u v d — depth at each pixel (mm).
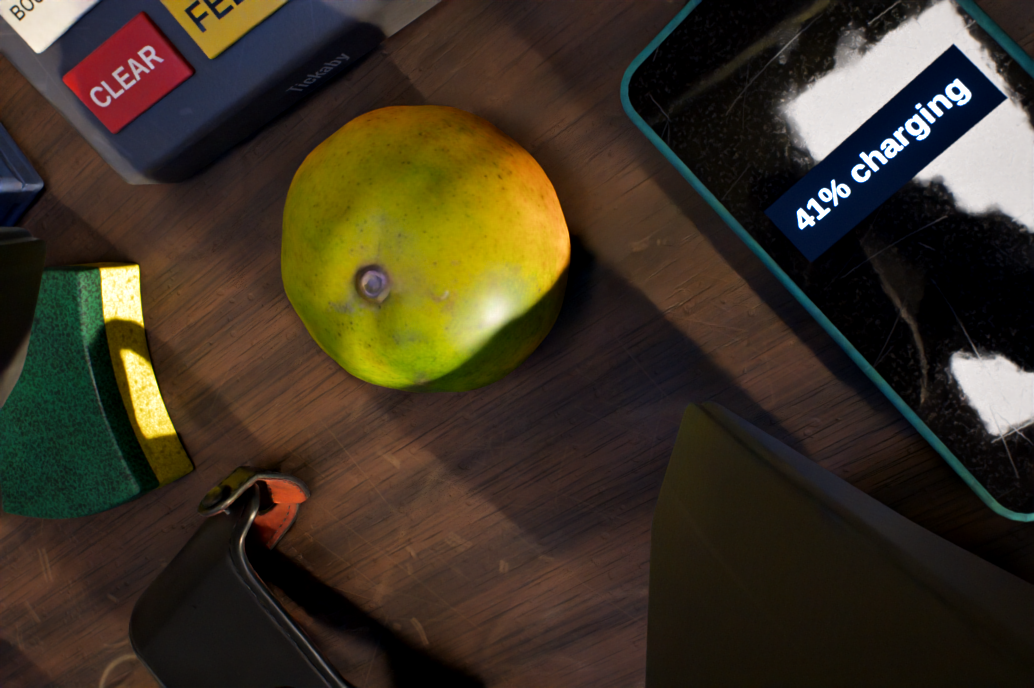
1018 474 232
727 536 65
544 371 287
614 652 295
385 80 290
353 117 296
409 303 228
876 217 234
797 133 237
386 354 237
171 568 315
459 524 308
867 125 231
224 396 336
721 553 66
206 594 302
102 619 380
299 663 292
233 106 277
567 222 276
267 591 293
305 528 332
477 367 241
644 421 278
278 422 329
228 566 296
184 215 328
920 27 223
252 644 298
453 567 312
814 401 258
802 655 52
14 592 397
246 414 333
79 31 268
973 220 226
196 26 260
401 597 322
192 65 270
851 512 54
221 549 297
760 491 62
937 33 222
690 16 242
